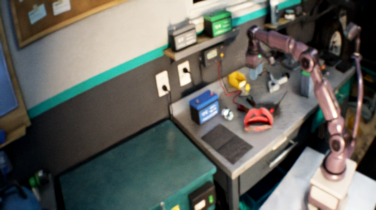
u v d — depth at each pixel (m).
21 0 1.006
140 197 1.142
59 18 1.145
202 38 1.557
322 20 2.159
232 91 1.727
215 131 1.432
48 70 1.195
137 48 1.431
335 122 0.902
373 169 1.977
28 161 1.246
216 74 1.779
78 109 1.342
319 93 0.924
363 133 2.401
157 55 1.508
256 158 1.244
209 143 1.361
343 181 0.931
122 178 1.254
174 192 1.139
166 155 1.343
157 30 1.463
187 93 1.696
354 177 1.132
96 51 1.311
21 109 1.144
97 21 1.268
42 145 1.275
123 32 1.361
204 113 1.486
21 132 1.106
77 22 1.212
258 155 1.246
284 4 1.958
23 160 1.227
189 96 1.691
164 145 1.409
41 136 1.260
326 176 0.968
